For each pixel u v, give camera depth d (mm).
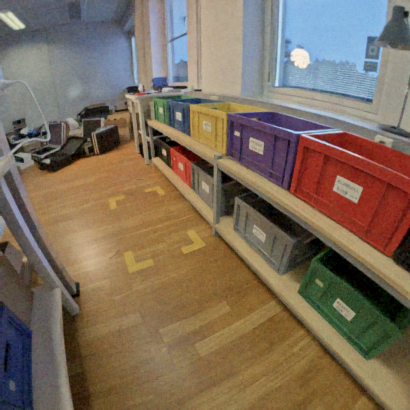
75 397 529
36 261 614
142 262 1121
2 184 466
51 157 2366
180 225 1394
